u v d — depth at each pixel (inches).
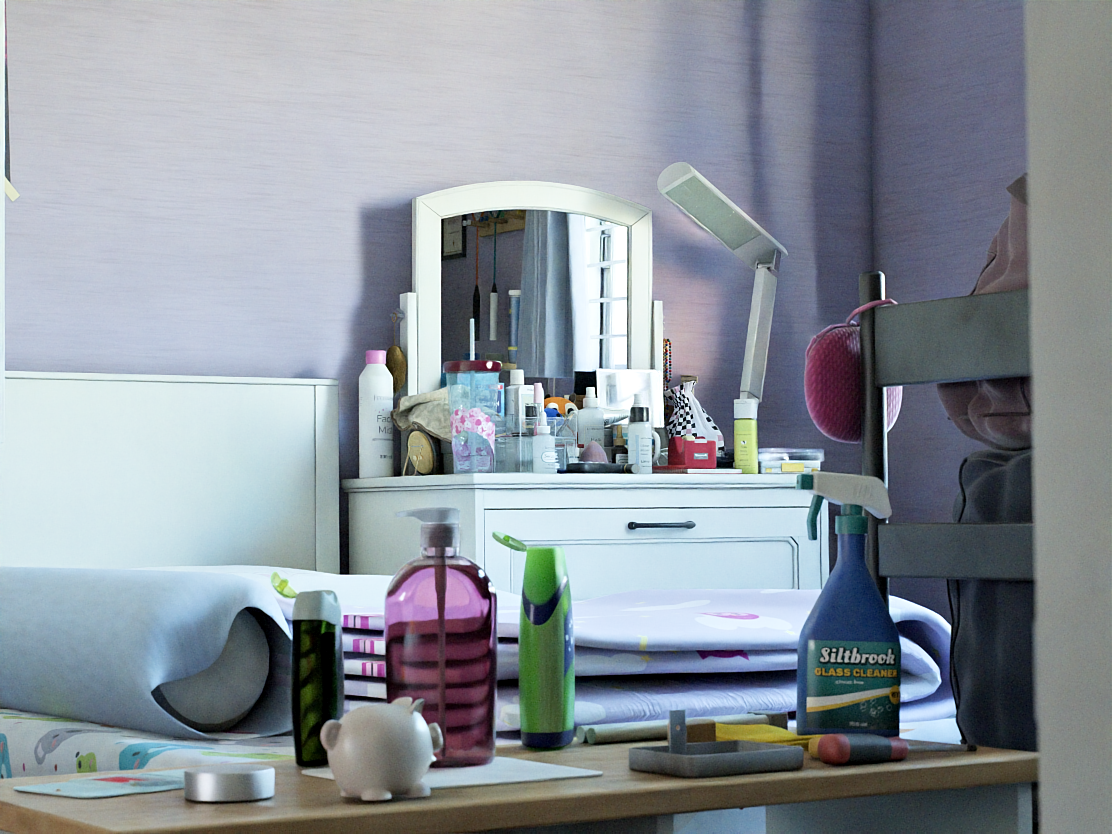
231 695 115.88
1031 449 101.57
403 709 77.88
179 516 174.62
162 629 113.10
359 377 180.60
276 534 178.73
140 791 80.16
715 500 178.09
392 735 76.90
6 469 167.79
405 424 178.98
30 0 172.62
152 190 177.08
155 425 173.91
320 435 180.85
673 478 175.17
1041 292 37.97
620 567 173.73
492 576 167.51
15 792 81.01
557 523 170.57
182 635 113.51
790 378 208.30
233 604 114.48
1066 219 37.53
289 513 179.38
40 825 75.40
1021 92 198.41
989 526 99.07
